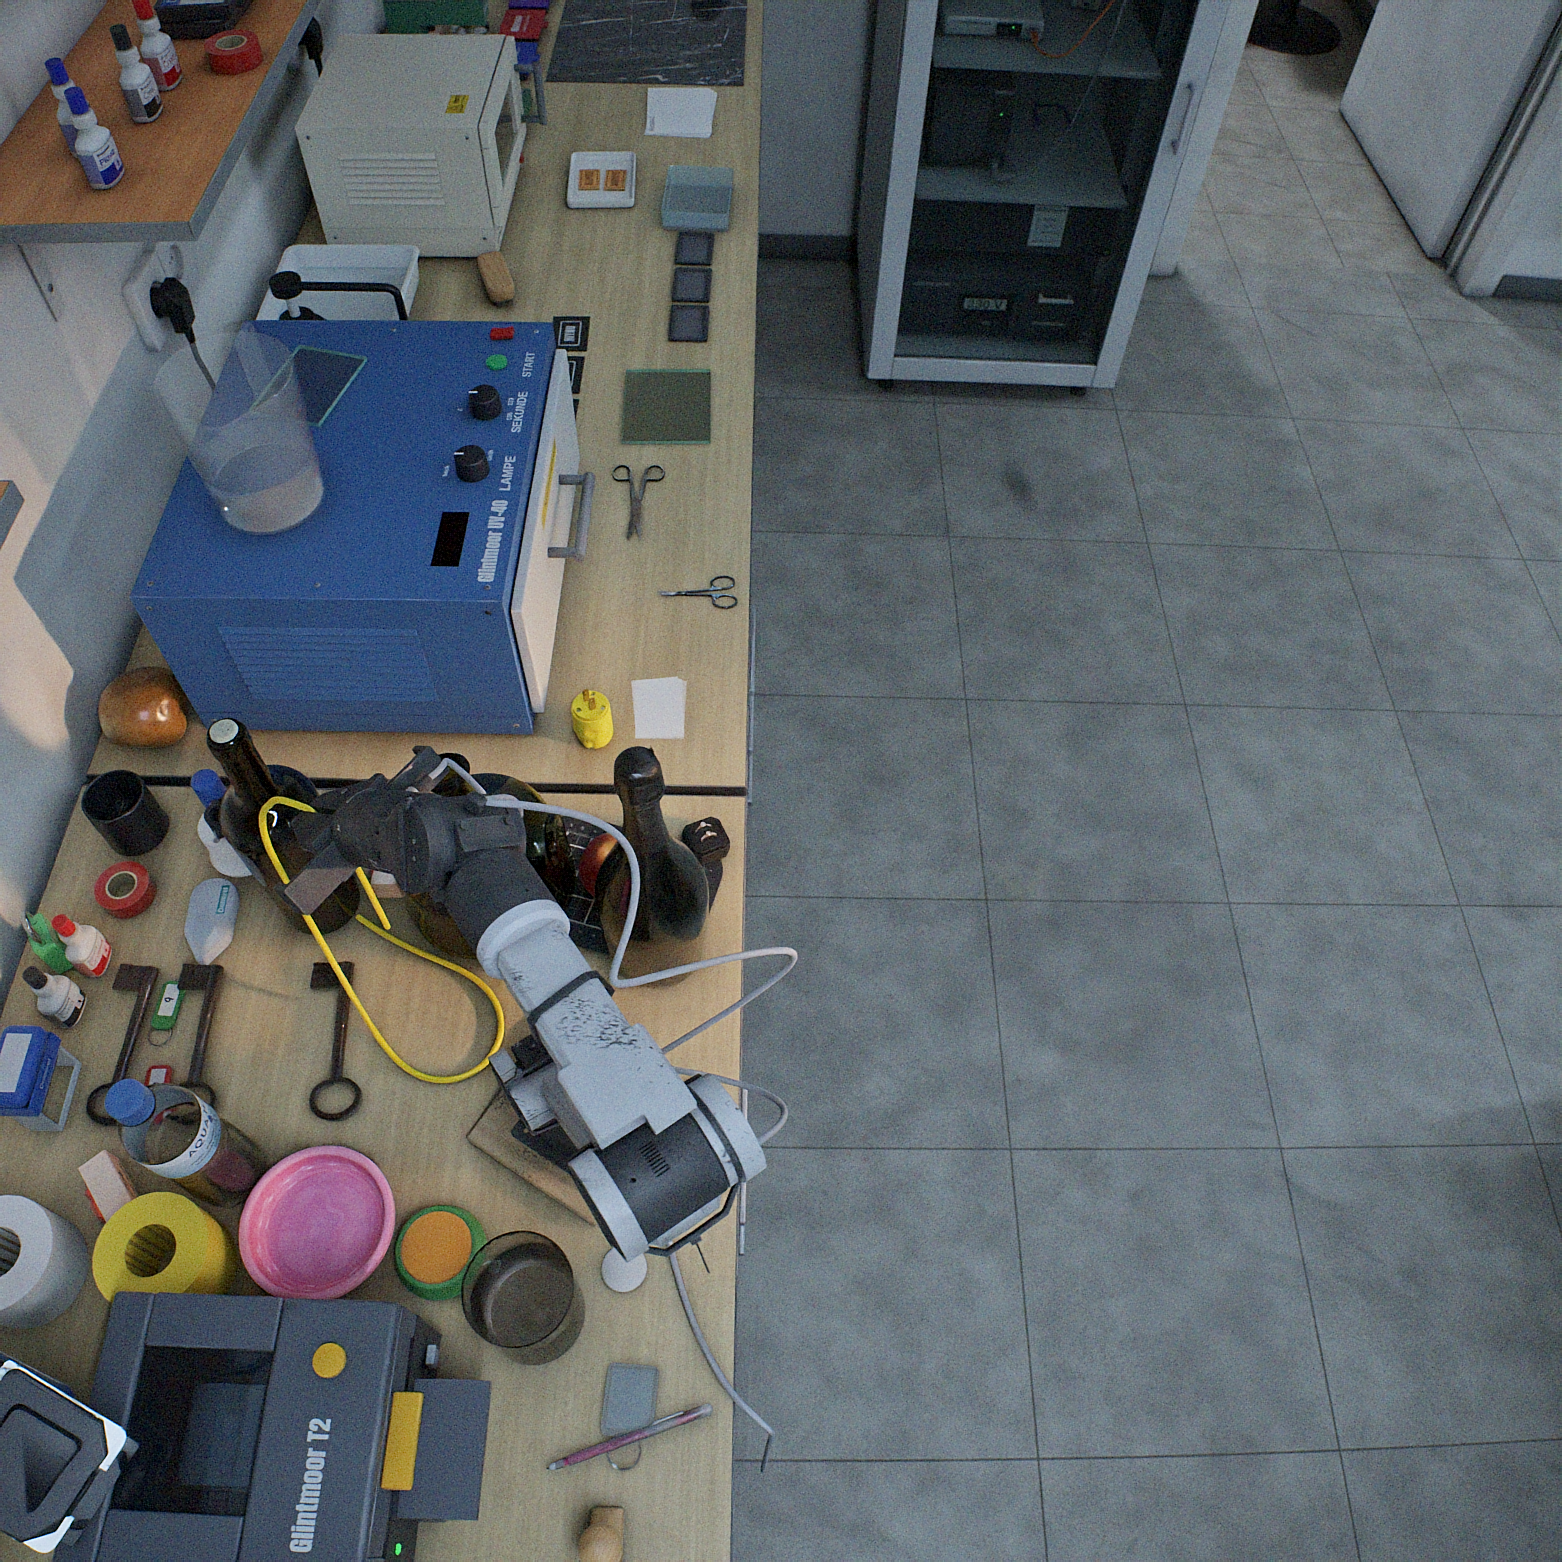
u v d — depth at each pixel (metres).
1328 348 3.132
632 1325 0.954
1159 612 2.593
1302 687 2.495
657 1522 0.879
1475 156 3.129
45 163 1.022
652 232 1.763
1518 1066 2.052
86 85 1.099
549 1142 1.010
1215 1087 2.017
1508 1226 1.900
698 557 1.407
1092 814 2.306
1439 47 3.260
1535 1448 1.719
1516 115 3.018
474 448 1.160
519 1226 0.993
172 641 1.125
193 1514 0.741
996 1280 1.838
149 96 1.045
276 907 1.143
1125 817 2.305
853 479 2.782
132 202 0.989
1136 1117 1.985
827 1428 1.717
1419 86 3.373
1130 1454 1.709
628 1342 0.947
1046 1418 1.733
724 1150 0.653
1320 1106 2.004
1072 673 2.492
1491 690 2.512
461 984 1.108
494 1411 0.916
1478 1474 1.699
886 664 2.487
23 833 1.129
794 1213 1.884
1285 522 2.761
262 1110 1.036
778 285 3.180
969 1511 1.663
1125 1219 1.894
